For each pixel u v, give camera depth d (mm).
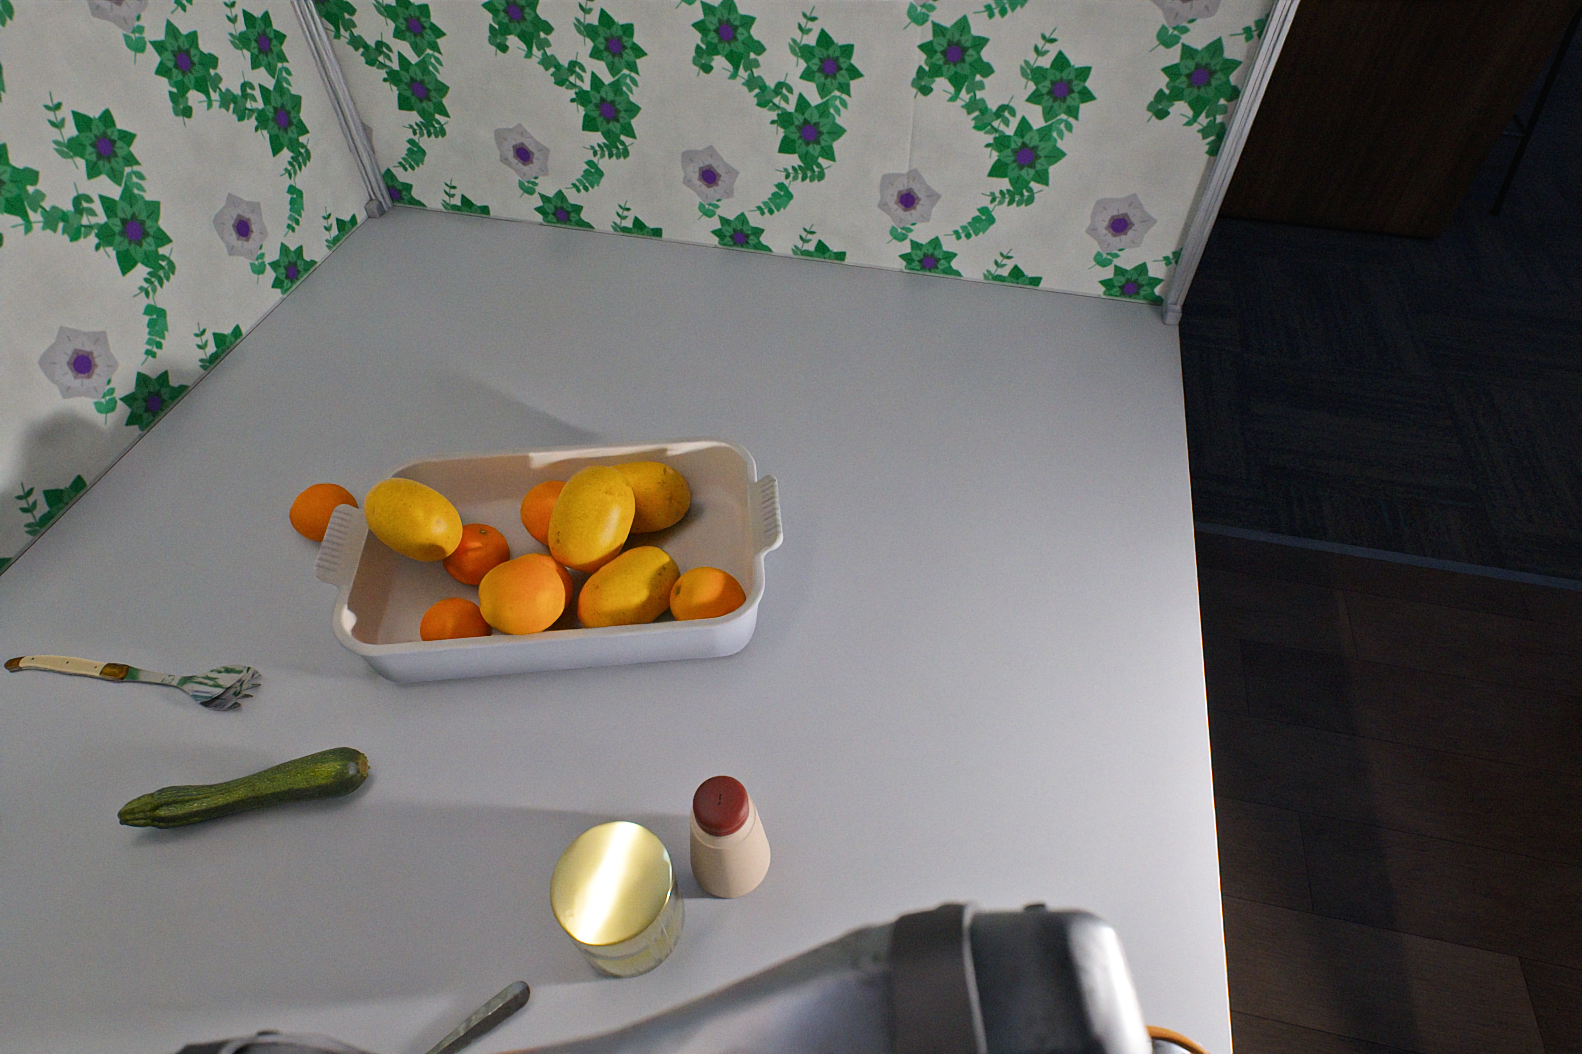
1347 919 1459
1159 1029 392
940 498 921
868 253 1178
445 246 1225
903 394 1026
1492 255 2727
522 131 1157
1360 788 1607
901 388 1033
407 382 1039
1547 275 2658
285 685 776
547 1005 613
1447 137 2546
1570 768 1633
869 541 883
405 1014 609
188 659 793
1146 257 1094
